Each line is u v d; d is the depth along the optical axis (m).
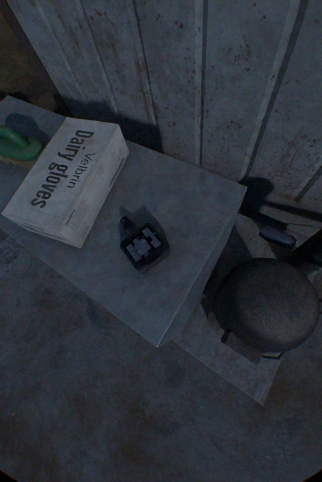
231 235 0.981
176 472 0.794
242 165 0.907
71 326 1.067
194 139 0.937
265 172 0.868
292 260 0.802
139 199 0.414
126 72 0.835
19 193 0.366
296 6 0.442
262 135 0.740
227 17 0.522
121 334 1.017
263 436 0.797
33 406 0.952
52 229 0.326
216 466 0.784
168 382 0.912
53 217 0.334
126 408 0.898
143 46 0.709
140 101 0.924
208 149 0.940
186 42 0.624
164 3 0.570
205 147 0.940
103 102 1.071
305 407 0.812
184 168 0.427
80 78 1.015
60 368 0.998
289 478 0.734
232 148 0.860
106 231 0.397
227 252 0.953
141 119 1.019
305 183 0.811
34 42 0.979
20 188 0.370
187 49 0.638
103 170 0.391
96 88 1.012
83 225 0.378
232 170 0.966
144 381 0.927
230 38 0.556
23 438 0.909
